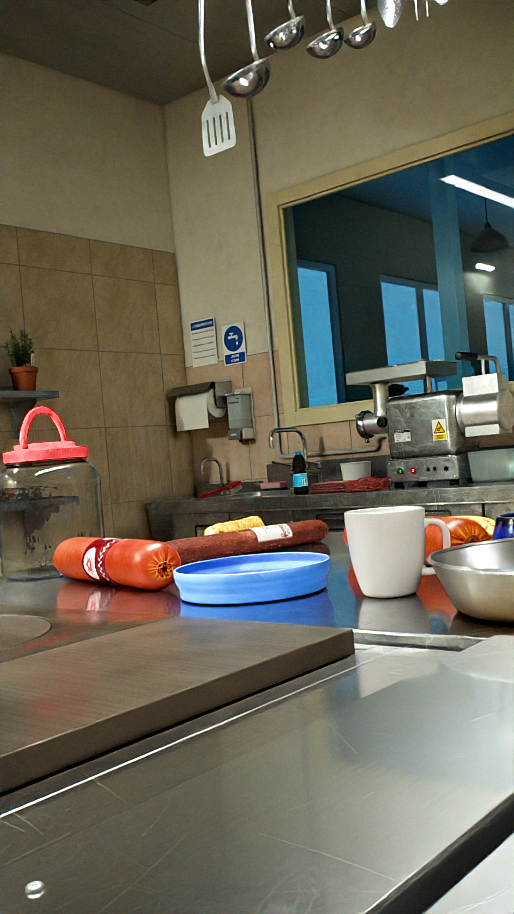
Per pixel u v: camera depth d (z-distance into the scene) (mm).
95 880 322
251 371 4395
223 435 4540
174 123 4661
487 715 475
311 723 487
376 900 291
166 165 4704
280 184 4227
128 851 344
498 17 3483
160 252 4614
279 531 1450
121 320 4377
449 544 903
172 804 388
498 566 886
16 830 412
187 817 373
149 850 344
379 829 344
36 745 485
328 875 311
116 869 330
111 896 309
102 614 904
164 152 4700
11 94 3983
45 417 3991
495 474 3558
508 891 299
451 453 3172
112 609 982
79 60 4099
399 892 297
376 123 3867
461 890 302
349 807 368
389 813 359
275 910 290
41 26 3760
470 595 734
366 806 368
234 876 316
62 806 437
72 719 526
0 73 3946
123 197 4455
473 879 309
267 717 557
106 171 4381
